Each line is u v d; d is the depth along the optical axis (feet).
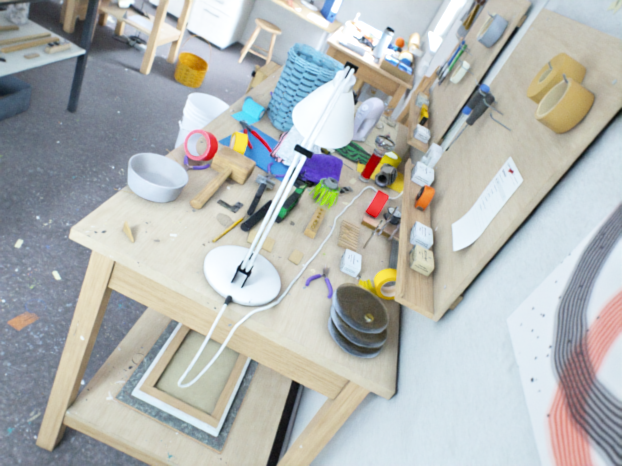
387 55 13.283
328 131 3.996
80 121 10.050
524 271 2.847
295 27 18.439
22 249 6.945
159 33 12.627
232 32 17.394
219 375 5.817
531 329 2.372
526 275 2.804
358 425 4.163
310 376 3.967
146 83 12.736
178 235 3.957
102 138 9.926
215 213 4.415
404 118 9.669
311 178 5.653
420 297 3.604
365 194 6.144
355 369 3.667
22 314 6.175
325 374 3.925
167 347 5.727
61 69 11.348
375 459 3.502
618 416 1.666
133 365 5.460
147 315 6.071
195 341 6.047
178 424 5.133
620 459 1.580
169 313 3.937
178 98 12.889
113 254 3.552
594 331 1.967
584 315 2.069
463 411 2.720
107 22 14.733
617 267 2.027
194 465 4.907
